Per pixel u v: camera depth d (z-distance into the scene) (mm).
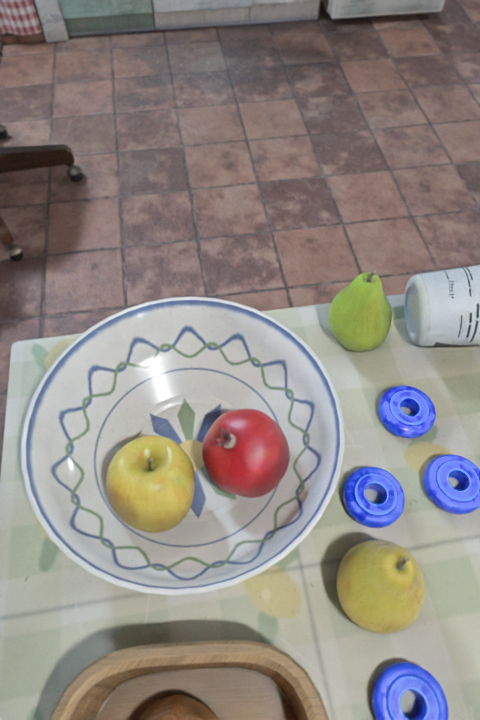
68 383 481
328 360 572
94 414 500
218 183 1876
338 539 470
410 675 397
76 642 424
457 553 465
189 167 1921
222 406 529
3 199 1816
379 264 1678
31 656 418
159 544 442
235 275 1645
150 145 1986
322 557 462
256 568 377
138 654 356
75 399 490
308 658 420
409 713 402
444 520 481
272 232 1754
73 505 443
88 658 418
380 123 2080
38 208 1795
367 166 1938
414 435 511
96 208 1799
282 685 396
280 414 506
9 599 440
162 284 1622
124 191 1847
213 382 534
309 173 1912
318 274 1653
